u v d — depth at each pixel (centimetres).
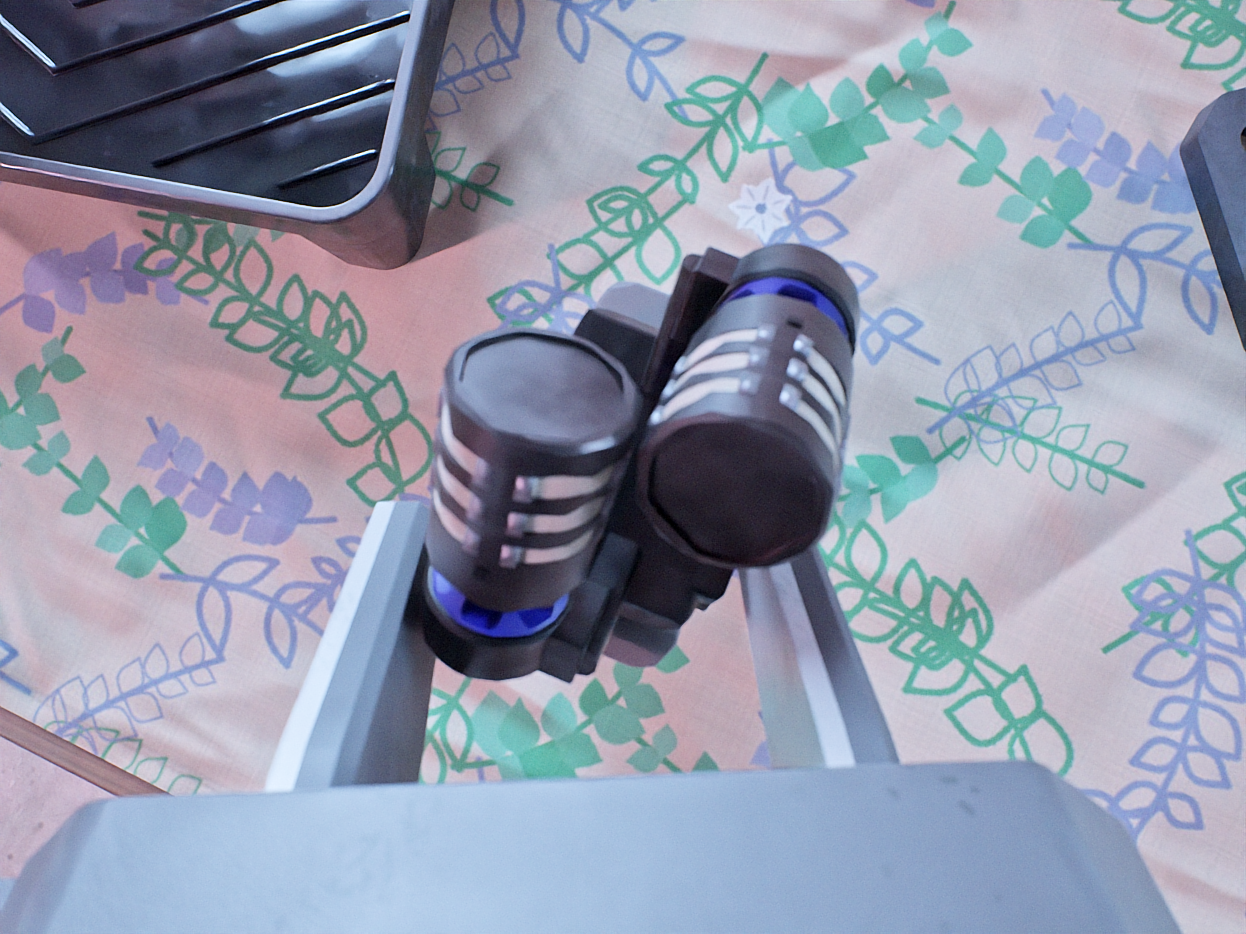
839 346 10.1
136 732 28.1
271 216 22.9
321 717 9.3
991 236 28.2
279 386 28.8
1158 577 27.2
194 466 28.7
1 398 29.1
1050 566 27.3
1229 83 28.2
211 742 28.0
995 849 6.8
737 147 28.7
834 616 10.6
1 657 28.5
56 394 29.1
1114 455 27.5
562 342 9.9
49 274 29.4
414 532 12.5
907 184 28.4
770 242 28.5
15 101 26.7
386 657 10.3
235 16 26.9
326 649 10.2
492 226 28.9
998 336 27.9
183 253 29.3
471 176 29.0
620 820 7.1
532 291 28.7
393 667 10.5
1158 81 28.3
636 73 29.1
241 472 28.6
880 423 27.9
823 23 28.9
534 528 9.2
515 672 11.5
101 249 29.4
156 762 28.0
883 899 6.5
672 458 8.9
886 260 28.3
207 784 27.9
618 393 9.4
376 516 12.7
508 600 10.1
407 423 28.5
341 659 10.1
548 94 29.1
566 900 6.5
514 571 9.7
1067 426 27.6
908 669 27.3
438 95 29.3
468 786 7.3
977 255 28.2
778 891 6.6
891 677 27.3
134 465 28.8
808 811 7.1
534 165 29.0
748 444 8.5
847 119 28.7
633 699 27.6
